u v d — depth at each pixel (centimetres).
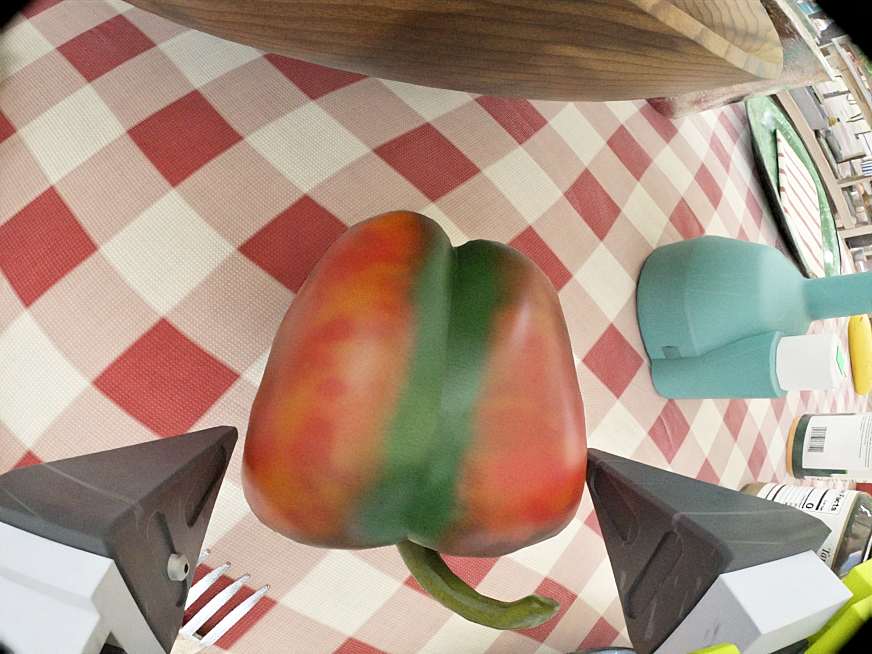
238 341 13.1
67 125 10.7
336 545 8.1
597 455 10.4
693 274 18.3
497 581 16.4
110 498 5.4
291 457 8.0
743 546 5.2
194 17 6.9
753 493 24.1
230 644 11.6
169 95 12.4
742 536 5.4
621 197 21.6
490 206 17.7
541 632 17.2
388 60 8.2
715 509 6.7
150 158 12.1
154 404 11.8
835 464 25.8
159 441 8.4
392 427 8.0
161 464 7.2
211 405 12.6
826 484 38.1
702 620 5.0
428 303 9.1
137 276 11.9
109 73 11.3
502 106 18.7
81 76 10.8
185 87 12.6
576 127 20.8
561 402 9.0
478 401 8.4
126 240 11.7
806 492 21.2
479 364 8.7
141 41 11.8
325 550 13.6
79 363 10.9
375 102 15.8
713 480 24.0
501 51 7.2
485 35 6.6
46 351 10.4
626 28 5.7
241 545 12.4
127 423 11.4
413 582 14.8
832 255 38.7
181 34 12.5
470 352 8.8
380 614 14.1
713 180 27.4
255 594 11.2
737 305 16.8
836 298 14.4
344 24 6.6
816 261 34.6
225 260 13.1
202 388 12.5
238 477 12.7
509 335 9.0
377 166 15.6
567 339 10.2
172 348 12.2
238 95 13.5
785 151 37.3
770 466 28.6
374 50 7.7
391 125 16.0
